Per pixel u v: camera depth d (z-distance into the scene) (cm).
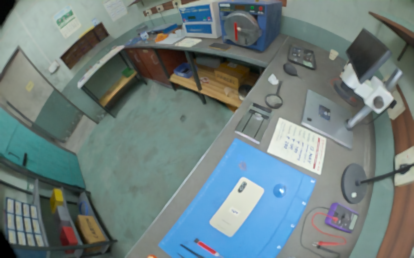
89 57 109.9
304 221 24.0
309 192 27.8
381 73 25.5
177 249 24.9
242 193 30.8
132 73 166.0
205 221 28.9
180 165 118.1
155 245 25.7
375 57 9.2
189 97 161.0
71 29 60.7
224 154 38.3
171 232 27.8
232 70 119.0
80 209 83.3
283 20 68.6
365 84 17.5
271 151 36.3
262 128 39.3
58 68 72.6
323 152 32.6
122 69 170.5
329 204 24.3
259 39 57.2
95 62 122.7
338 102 40.7
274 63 57.4
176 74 150.1
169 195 104.5
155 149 130.5
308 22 56.9
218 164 36.7
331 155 31.5
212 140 126.6
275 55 61.4
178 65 155.2
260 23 48.5
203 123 138.0
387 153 18.3
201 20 69.8
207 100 153.7
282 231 24.1
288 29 72.7
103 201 103.8
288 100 44.7
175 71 144.0
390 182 12.3
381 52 7.1
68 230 37.2
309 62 55.7
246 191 30.9
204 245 24.5
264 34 52.8
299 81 49.2
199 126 136.8
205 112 145.0
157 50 117.6
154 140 136.5
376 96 15.7
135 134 145.3
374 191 18.6
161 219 30.3
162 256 23.7
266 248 22.4
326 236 19.3
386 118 22.3
